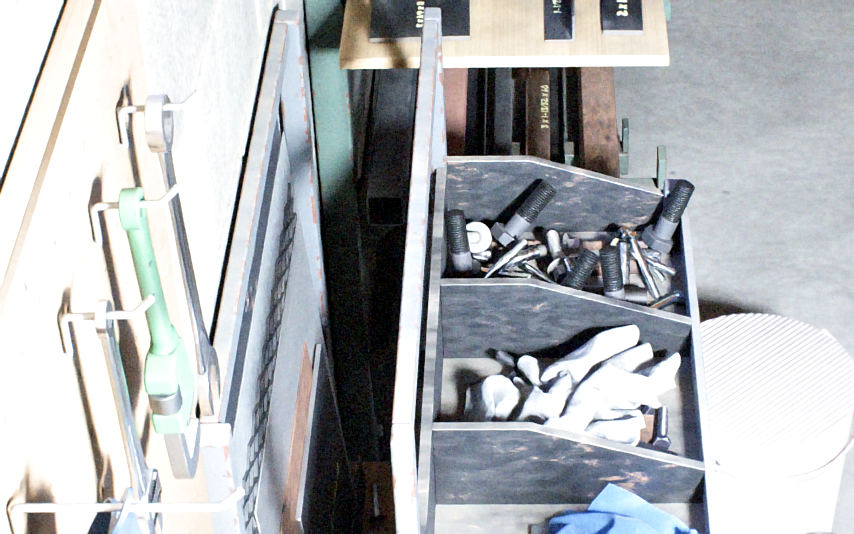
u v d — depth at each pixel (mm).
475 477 2180
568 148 4162
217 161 2016
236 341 1969
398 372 1894
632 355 2319
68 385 1246
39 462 1169
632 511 2182
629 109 4353
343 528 2595
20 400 1128
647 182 2924
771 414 3094
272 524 2187
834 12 4636
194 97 1376
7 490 1096
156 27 1693
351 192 2919
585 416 2209
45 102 1252
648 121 4315
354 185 2912
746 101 4361
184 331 1821
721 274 3903
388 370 3108
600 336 2302
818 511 3189
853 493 3426
